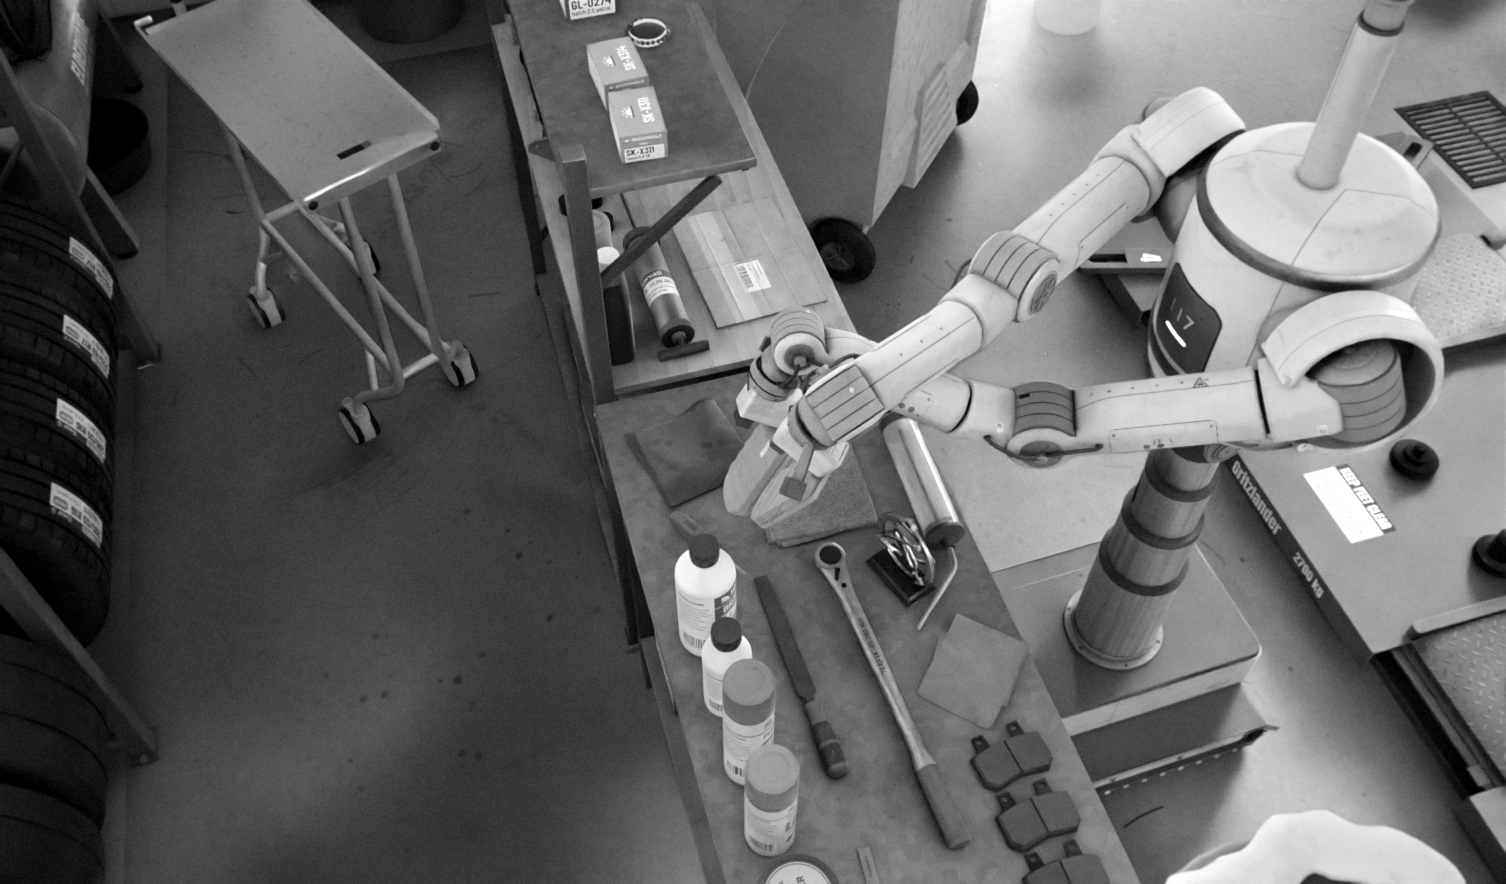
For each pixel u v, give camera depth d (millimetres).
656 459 2010
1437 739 2629
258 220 3338
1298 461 2983
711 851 2304
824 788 1667
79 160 3248
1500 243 3418
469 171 3875
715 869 2282
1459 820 2526
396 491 3110
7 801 2014
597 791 2611
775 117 3261
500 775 2637
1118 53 4191
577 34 2076
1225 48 4198
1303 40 4219
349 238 2634
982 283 1642
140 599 2928
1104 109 4003
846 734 1715
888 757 1692
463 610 2892
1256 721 2529
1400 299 1660
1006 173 3816
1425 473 2923
